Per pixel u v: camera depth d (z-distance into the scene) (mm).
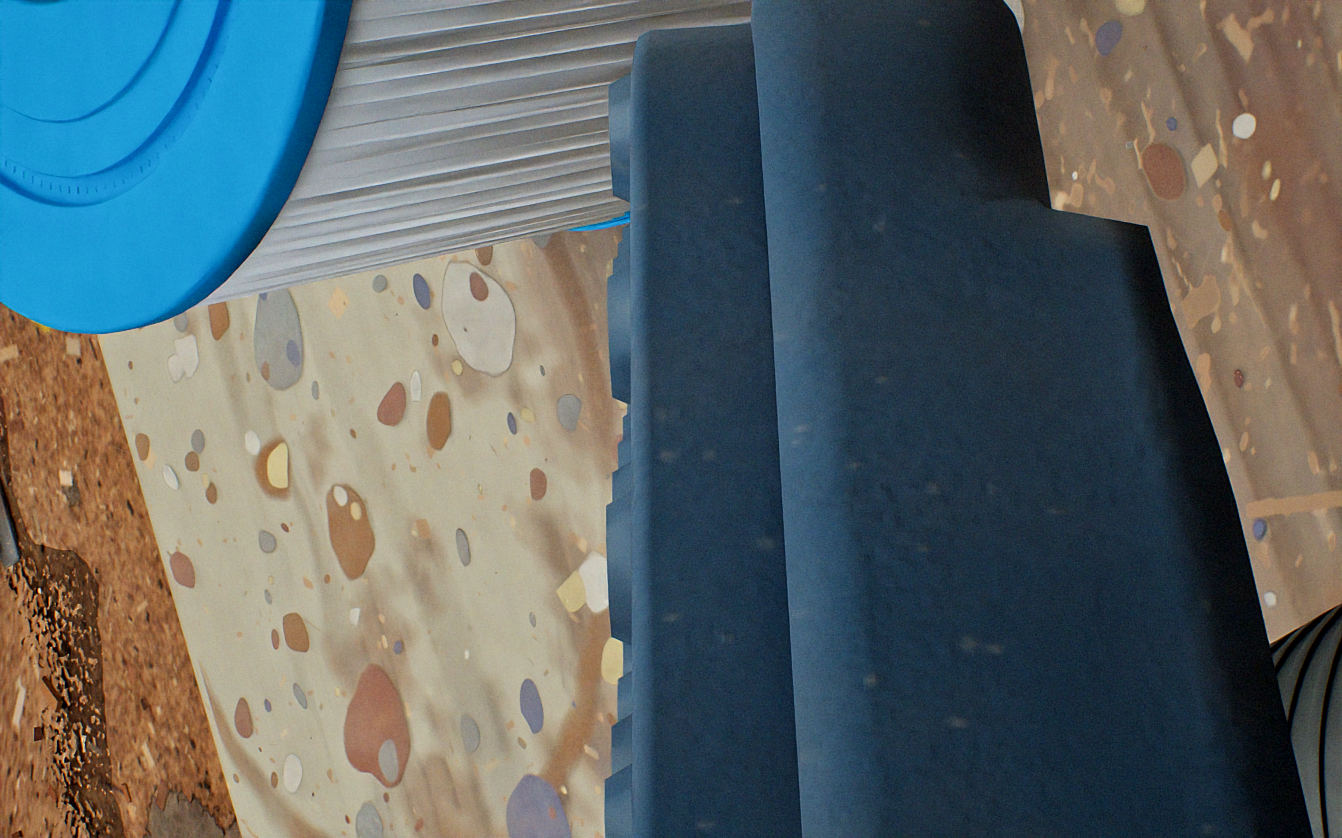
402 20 347
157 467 512
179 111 358
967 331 74
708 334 76
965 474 70
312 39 338
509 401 451
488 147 371
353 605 482
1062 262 77
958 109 82
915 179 79
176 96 356
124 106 363
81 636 2074
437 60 354
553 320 443
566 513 446
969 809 62
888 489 70
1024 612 67
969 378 73
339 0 338
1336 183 352
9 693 2125
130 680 2042
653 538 71
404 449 469
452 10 352
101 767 2078
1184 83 364
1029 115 85
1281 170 356
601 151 388
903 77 83
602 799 449
